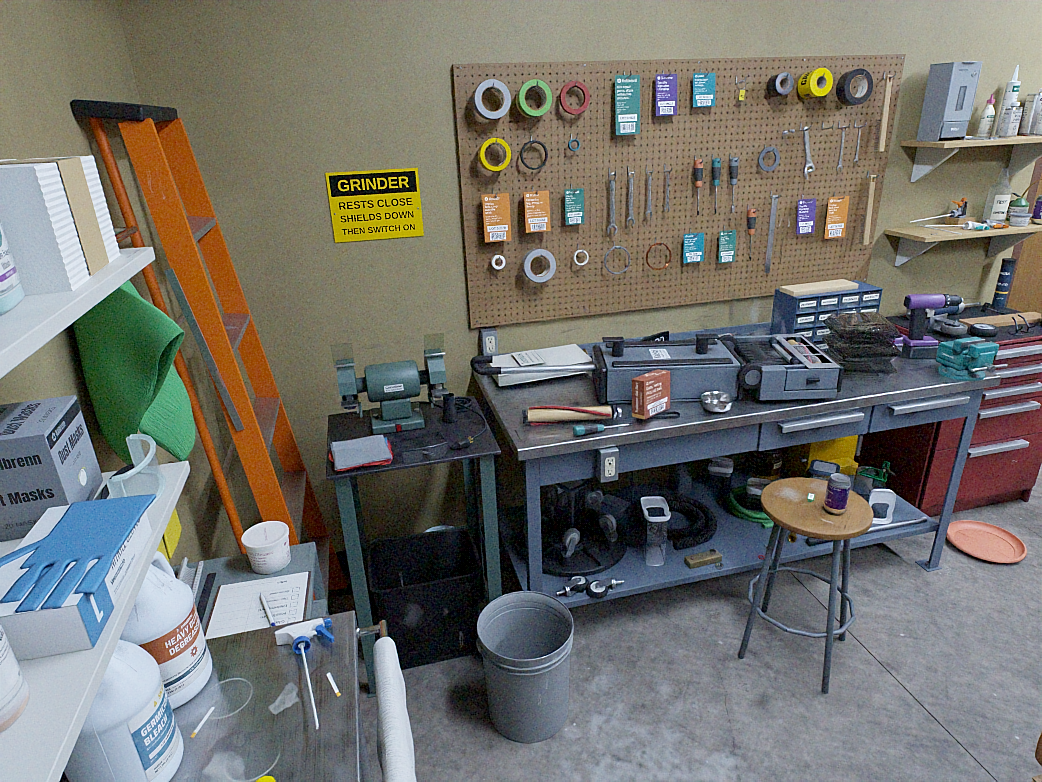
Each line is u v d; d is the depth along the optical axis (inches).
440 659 94.17
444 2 86.28
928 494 117.22
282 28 82.90
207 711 45.86
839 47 101.84
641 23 93.33
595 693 88.45
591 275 104.55
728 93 99.18
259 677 48.49
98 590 31.25
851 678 89.26
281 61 84.19
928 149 109.50
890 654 92.86
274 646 51.29
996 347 91.96
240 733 44.12
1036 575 106.92
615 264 104.88
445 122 91.73
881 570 109.36
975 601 101.94
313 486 107.17
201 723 44.90
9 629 28.91
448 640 93.03
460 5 86.87
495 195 94.22
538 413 84.89
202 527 84.45
